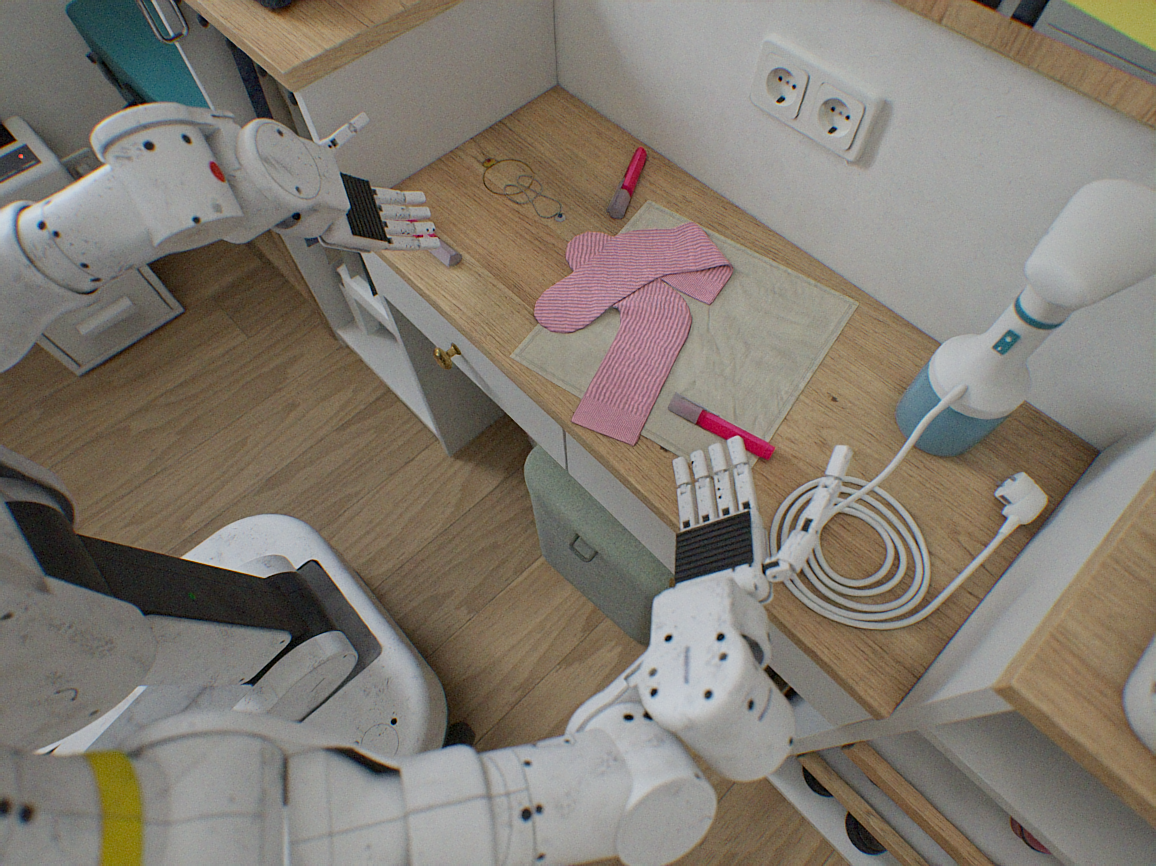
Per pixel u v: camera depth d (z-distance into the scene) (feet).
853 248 2.720
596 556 3.726
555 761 1.478
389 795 1.343
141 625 1.919
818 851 4.033
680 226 2.945
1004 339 1.981
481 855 1.308
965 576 2.218
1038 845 2.330
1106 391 2.301
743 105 2.680
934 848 3.051
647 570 3.426
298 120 3.476
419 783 1.355
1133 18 1.580
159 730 1.177
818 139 2.485
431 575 4.855
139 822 1.038
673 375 2.633
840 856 4.019
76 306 1.958
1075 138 1.898
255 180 1.938
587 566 4.041
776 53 2.391
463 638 4.647
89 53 4.647
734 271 2.864
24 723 1.805
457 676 4.534
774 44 2.375
